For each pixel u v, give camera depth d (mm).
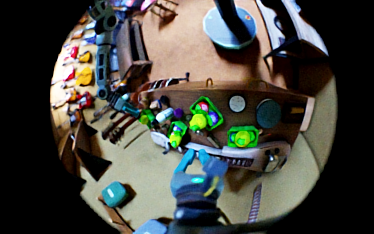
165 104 469
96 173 248
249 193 237
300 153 266
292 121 207
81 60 675
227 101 326
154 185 335
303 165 169
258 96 267
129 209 146
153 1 510
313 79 237
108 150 526
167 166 476
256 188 247
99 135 722
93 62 1093
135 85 1855
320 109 170
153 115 543
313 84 248
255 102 278
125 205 158
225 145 387
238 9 449
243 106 288
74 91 675
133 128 941
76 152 133
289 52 371
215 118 316
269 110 230
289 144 213
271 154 254
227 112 338
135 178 353
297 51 294
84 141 362
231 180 343
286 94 209
